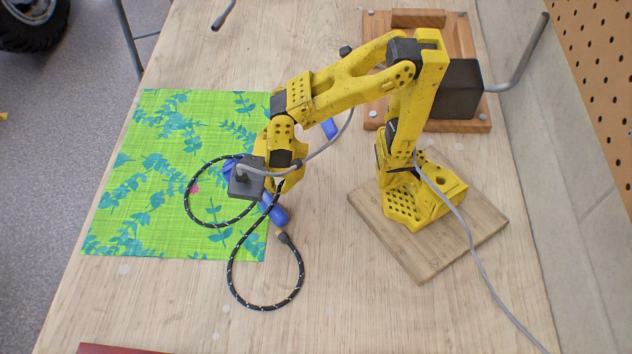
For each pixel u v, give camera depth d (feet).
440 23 2.605
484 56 2.596
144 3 7.992
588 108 1.411
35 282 5.003
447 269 1.848
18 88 6.789
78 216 5.485
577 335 1.571
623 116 1.236
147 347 1.685
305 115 1.453
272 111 1.507
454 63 2.134
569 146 1.672
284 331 1.712
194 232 1.955
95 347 1.644
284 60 2.600
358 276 1.835
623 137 1.233
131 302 1.786
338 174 2.130
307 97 1.420
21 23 6.516
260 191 1.502
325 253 1.896
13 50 6.600
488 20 2.655
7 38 6.280
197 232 1.955
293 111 1.444
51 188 5.729
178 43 2.701
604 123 1.323
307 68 2.558
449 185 1.742
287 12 2.862
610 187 1.414
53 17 7.216
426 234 1.882
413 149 1.732
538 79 1.954
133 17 7.762
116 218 2.001
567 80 1.704
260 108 2.375
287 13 2.856
